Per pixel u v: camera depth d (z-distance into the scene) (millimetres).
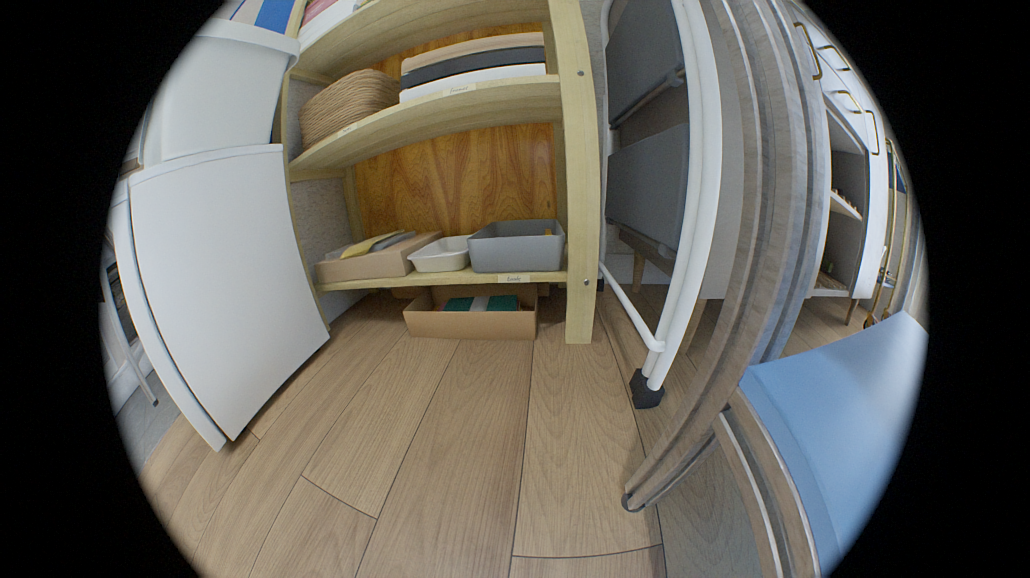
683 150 188
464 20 313
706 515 130
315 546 103
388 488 207
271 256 312
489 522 180
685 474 118
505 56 261
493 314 464
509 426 302
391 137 446
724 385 81
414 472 233
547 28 350
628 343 443
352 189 628
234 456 151
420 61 267
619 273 698
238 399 206
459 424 307
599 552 136
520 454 260
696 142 161
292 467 192
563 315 566
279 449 210
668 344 247
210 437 114
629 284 707
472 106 359
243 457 161
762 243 61
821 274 273
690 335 360
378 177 625
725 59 105
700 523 125
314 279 554
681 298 223
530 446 270
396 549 137
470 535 165
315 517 139
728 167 184
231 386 196
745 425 60
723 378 82
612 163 458
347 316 642
